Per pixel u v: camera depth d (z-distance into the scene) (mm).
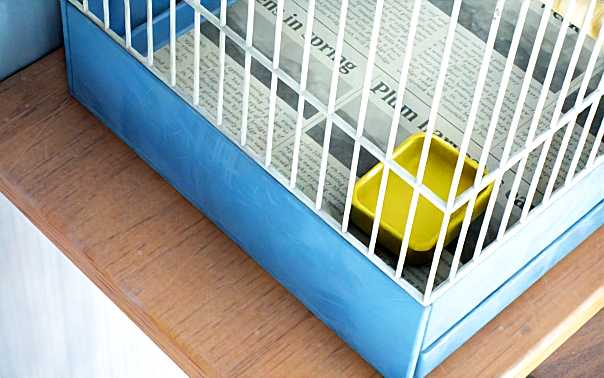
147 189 537
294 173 463
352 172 435
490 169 545
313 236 473
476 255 452
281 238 492
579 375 1223
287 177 535
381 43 584
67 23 531
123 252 518
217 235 525
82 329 754
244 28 584
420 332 455
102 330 772
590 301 519
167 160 528
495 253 462
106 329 775
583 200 499
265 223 495
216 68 569
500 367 497
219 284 511
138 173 542
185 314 502
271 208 485
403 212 524
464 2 604
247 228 508
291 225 481
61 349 751
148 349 830
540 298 517
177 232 525
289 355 494
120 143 551
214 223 527
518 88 573
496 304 496
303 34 585
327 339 500
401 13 597
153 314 502
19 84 567
